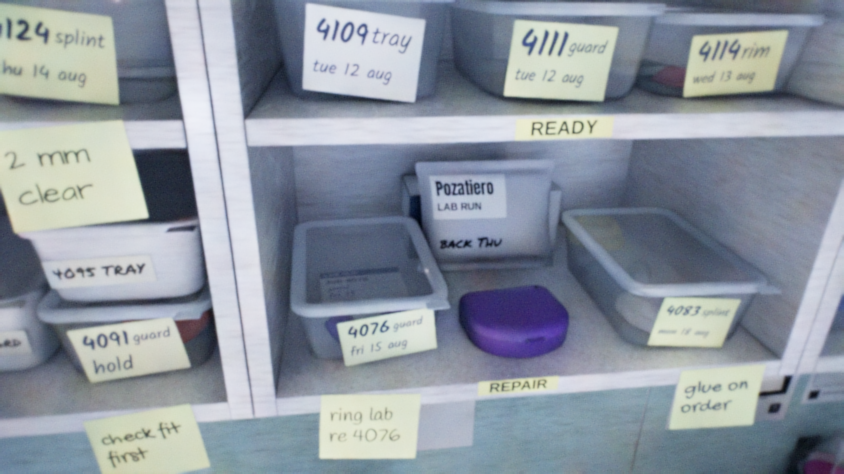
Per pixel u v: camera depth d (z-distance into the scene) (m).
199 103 0.319
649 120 0.360
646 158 0.656
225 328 0.380
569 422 0.869
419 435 0.837
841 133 0.382
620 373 0.444
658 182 0.633
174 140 0.325
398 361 0.452
